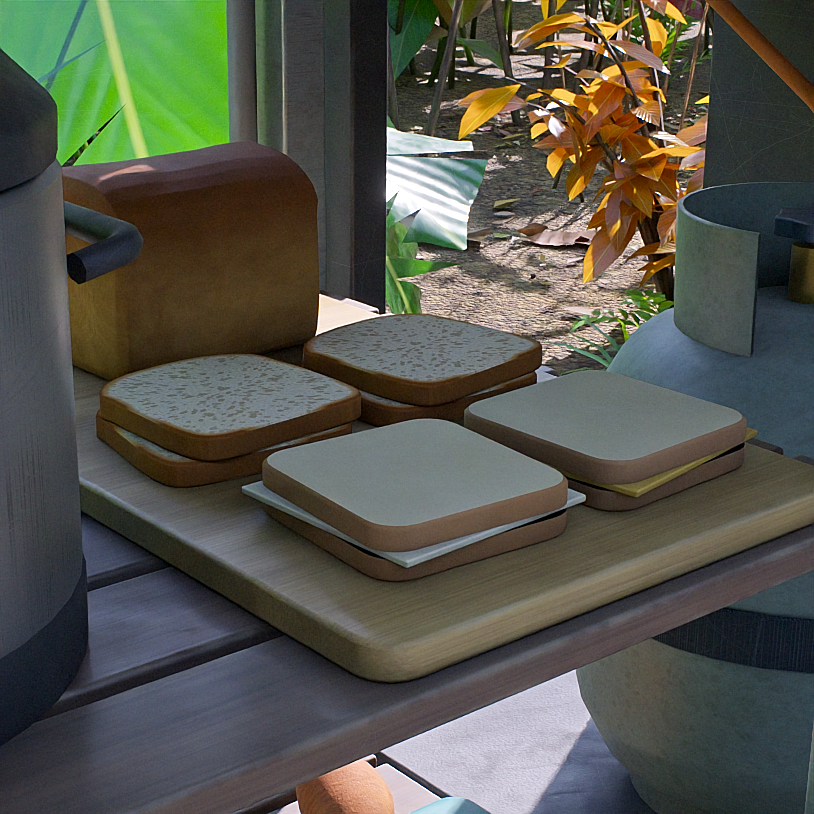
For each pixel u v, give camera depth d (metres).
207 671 0.680
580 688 1.280
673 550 0.760
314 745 0.632
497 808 1.279
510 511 0.742
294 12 1.153
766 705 1.142
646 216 3.556
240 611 0.732
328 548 0.744
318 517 0.746
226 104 2.153
